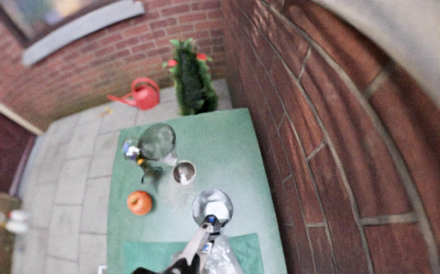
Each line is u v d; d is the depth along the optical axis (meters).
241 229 0.348
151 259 0.312
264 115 0.457
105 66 1.053
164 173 0.422
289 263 0.361
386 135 0.096
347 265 0.143
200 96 0.716
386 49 0.066
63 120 1.375
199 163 0.433
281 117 0.332
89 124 1.299
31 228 0.778
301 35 0.185
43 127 1.259
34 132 1.199
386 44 0.063
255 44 0.400
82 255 0.736
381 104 0.096
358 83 0.116
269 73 0.349
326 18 0.128
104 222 0.862
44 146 1.208
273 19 0.252
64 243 0.760
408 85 0.069
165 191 0.398
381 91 0.093
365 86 0.109
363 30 0.077
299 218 0.294
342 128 0.153
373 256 0.106
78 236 0.798
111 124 1.273
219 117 0.507
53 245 0.740
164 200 0.386
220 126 0.489
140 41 0.965
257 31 0.357
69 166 1.076
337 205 0.172
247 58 0.524
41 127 1.230
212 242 0.264
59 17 0.648
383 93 0.092
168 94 1.403
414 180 0.072
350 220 0.146
